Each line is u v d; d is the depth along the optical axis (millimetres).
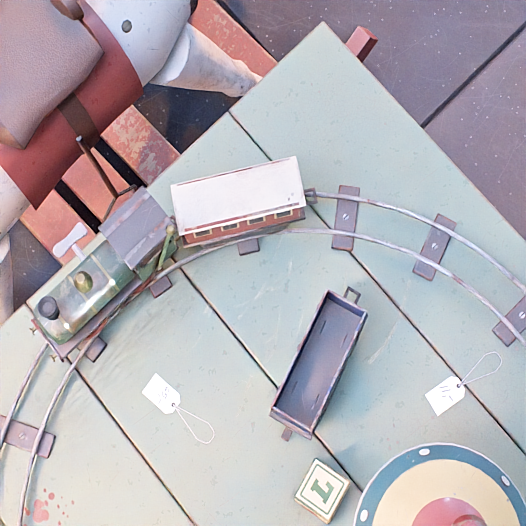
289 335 1042
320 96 1104
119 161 1762
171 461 1017
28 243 1733
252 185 985
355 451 1011
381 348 1035
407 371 1028
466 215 1064
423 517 854
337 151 1088
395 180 1077
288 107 1102
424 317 1040
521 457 1003
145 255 964
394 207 1056
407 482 879
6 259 1289
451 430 1012
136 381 1038
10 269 1316
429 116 1758
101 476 1016
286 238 1067
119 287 985
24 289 1714
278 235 1068
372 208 1071
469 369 1026
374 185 1077
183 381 1036
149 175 1679
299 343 1040
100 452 1022
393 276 1052
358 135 1091
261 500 1004
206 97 1783
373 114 1096
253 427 1021
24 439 1024
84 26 1189
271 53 1798
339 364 995
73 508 1010
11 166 1193
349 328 1003
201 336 1046
